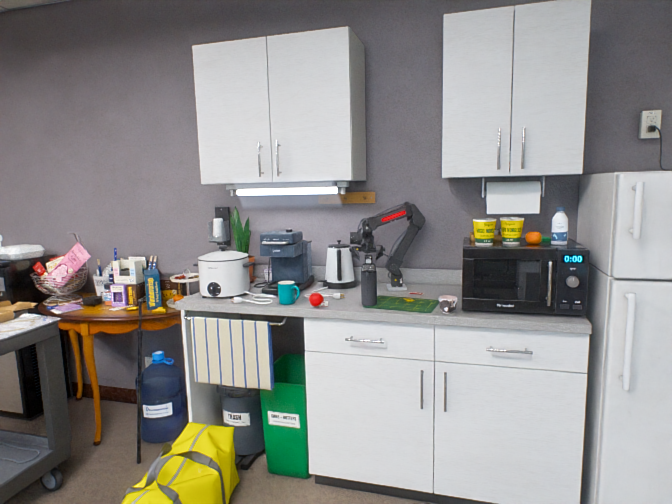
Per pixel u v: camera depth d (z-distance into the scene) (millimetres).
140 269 2721
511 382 1817
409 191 2385
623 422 1653
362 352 1973
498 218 2283
